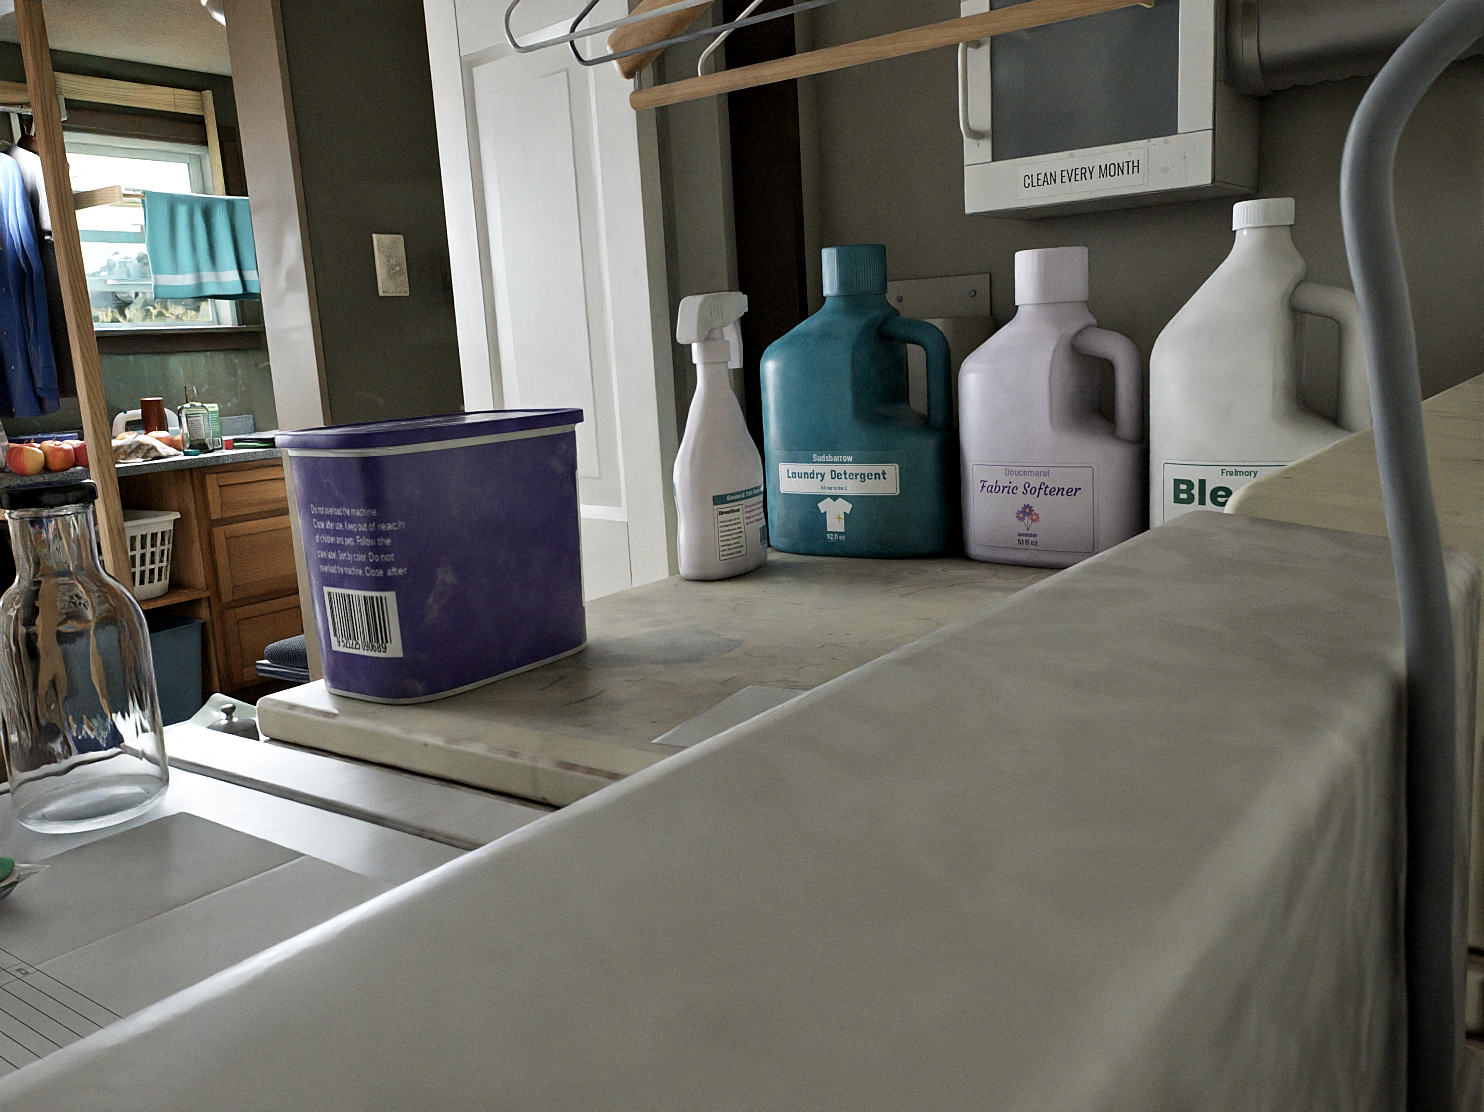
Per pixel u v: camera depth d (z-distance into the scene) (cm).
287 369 230.2
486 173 149.4
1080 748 18.9
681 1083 11.0
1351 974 21.3
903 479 114.2
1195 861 15.5
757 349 145.6
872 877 14.7
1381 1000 23.9
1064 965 13.1
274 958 12.7
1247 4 103.5
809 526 119.7
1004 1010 12.3
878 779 17.5
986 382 108.3
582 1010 12.0
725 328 114.6
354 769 65.8
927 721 19.7
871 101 138.1
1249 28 103.7
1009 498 108.5
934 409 115.3
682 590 107.7
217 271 405.7
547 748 67.3
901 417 117.2
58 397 354.0
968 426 110.9
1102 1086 11.8
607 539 143.9
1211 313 95.3
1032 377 105.2
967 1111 10.8
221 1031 11.5
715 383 111.1
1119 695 21.2
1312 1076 19.0
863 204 140.9
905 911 14.0
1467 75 105.7
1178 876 15.1
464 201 152.3
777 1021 11.9
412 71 238.6
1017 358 106.2
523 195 144.7
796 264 140.5
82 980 44.6
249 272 415.6
